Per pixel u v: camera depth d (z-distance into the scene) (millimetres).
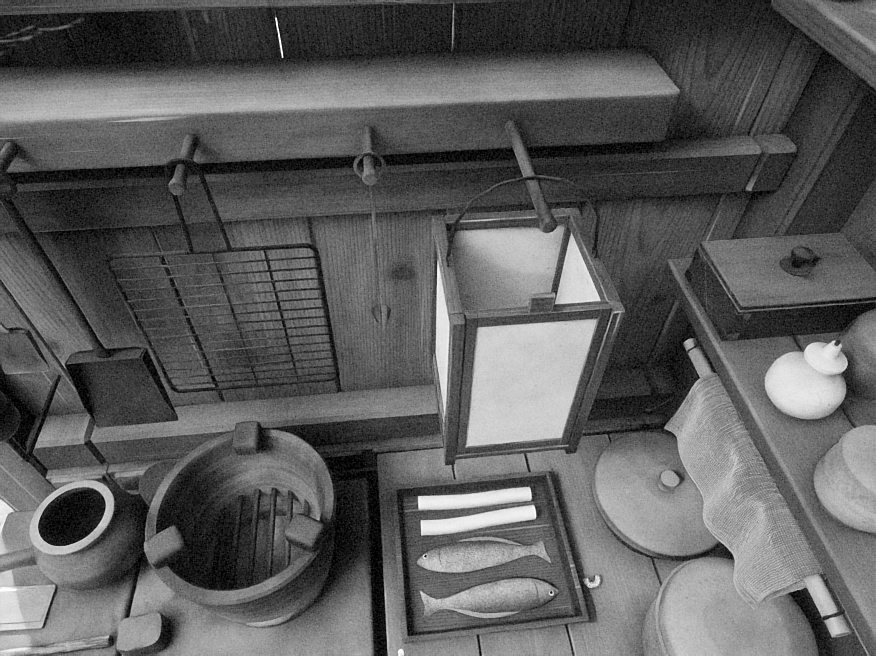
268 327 972
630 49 687
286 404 1109
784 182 818
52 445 1051
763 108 777
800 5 510
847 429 608
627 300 1025
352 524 1092
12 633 962
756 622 774
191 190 721
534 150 762
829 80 725
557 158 752
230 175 717
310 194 744
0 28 606
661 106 631
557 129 637
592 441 1171
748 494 656
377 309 759
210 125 590
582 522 1061
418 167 737
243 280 891
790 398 591
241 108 584
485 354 605
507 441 732
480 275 741
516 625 917
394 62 654
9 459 1057
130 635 923
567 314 572
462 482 1075
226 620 980
